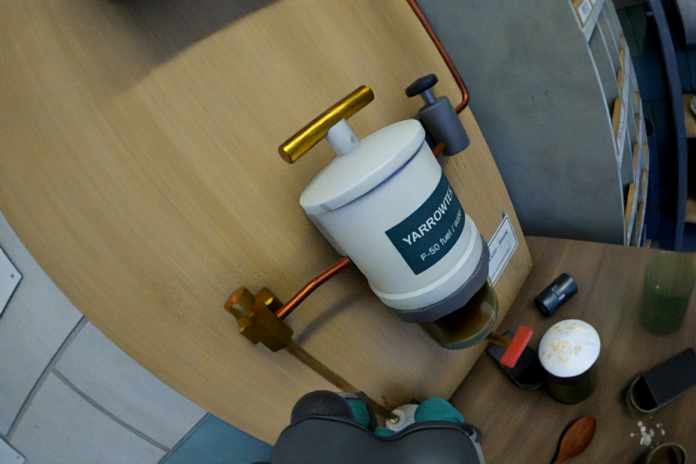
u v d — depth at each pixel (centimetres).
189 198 20.7
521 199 57.3
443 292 19.3
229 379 22.9
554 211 52.4
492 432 31.9
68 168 15.0
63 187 14.9
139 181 18.4
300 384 26.8
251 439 37.5
